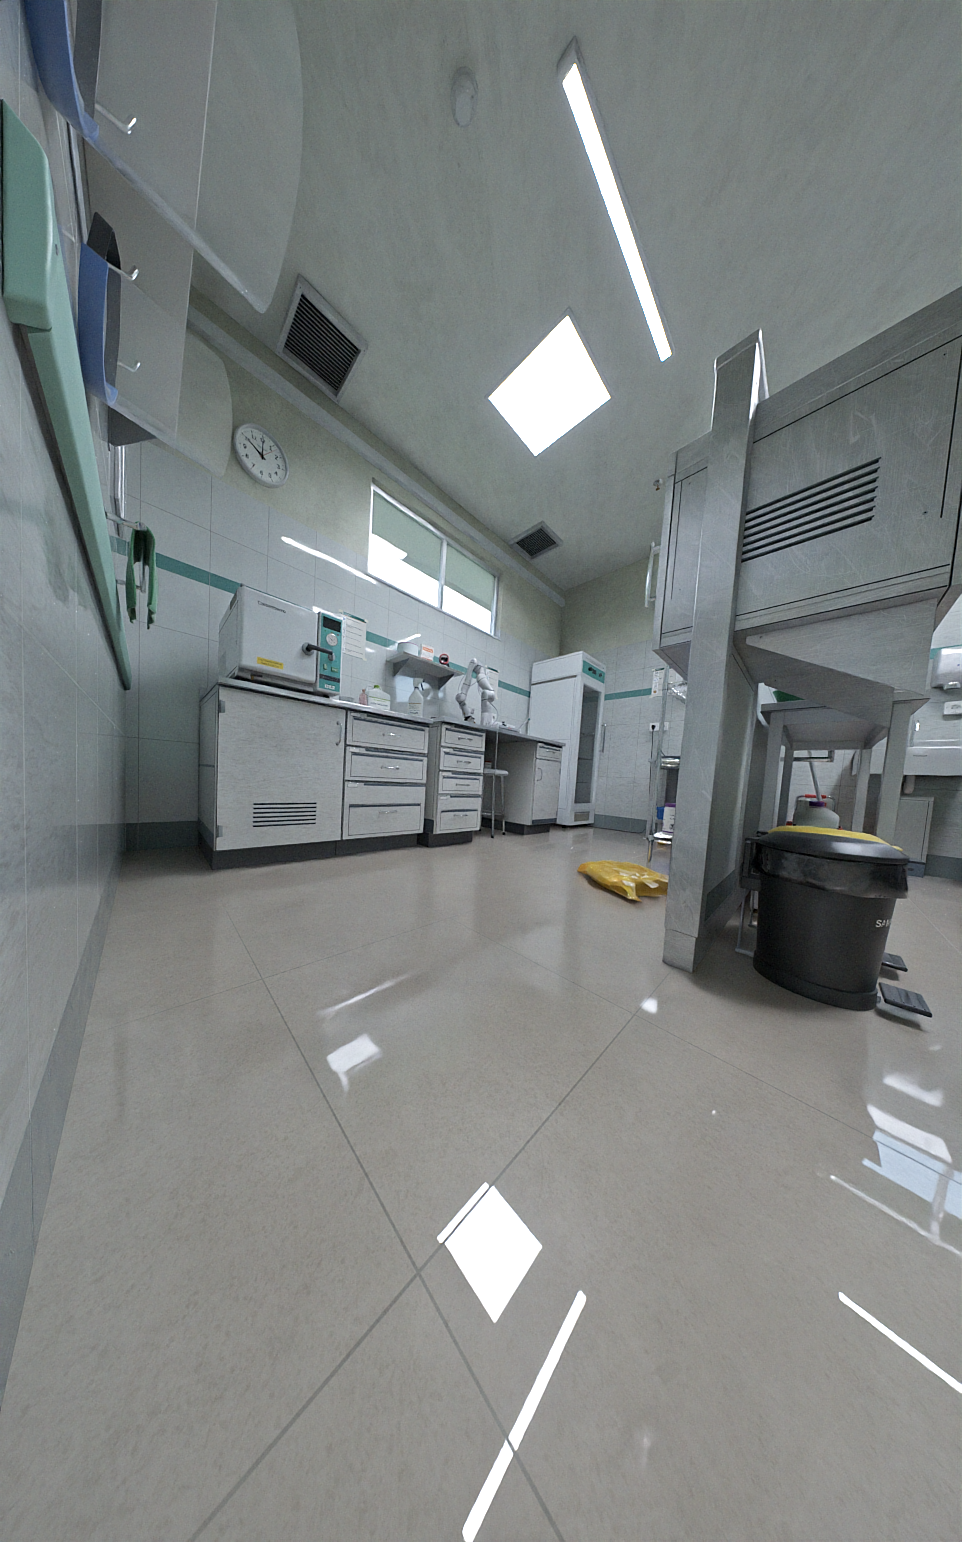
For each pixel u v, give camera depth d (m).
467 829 2.465
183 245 0.610
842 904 0.782
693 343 1.885
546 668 3.873
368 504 2.519
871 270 1.582
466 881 1.605
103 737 0.842
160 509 1.760
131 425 0.913
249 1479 0.230
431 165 1.379
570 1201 0.396
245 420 1.973
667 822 1.988
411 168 1.389
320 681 1.659
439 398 2.240
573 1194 0.403
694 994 0.816
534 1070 0.575
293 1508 0.222
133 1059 0.550
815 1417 0.265
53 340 0.278
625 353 1.948
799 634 0.842
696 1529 0.222
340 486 2.371
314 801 1.766
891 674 0.736
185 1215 0.364
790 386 0.821
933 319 0.670
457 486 2.914
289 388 2.076
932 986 0.911
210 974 0.784
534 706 3.990
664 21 1.089
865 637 0.764
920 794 2.358
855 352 0.745
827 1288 0.336
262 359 2.004
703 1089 0.556
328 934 1.009
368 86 1.225
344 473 2.382
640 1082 0.563
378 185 1.434
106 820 0.919
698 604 0.902
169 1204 0.372
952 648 2.181
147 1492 0.224
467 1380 0.274
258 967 0.823
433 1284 0.325
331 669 1.687
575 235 1.536
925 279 1.597
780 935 0.872
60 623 0.416
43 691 0.350
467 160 1.363
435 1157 0.435
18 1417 0.246
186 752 1.915
